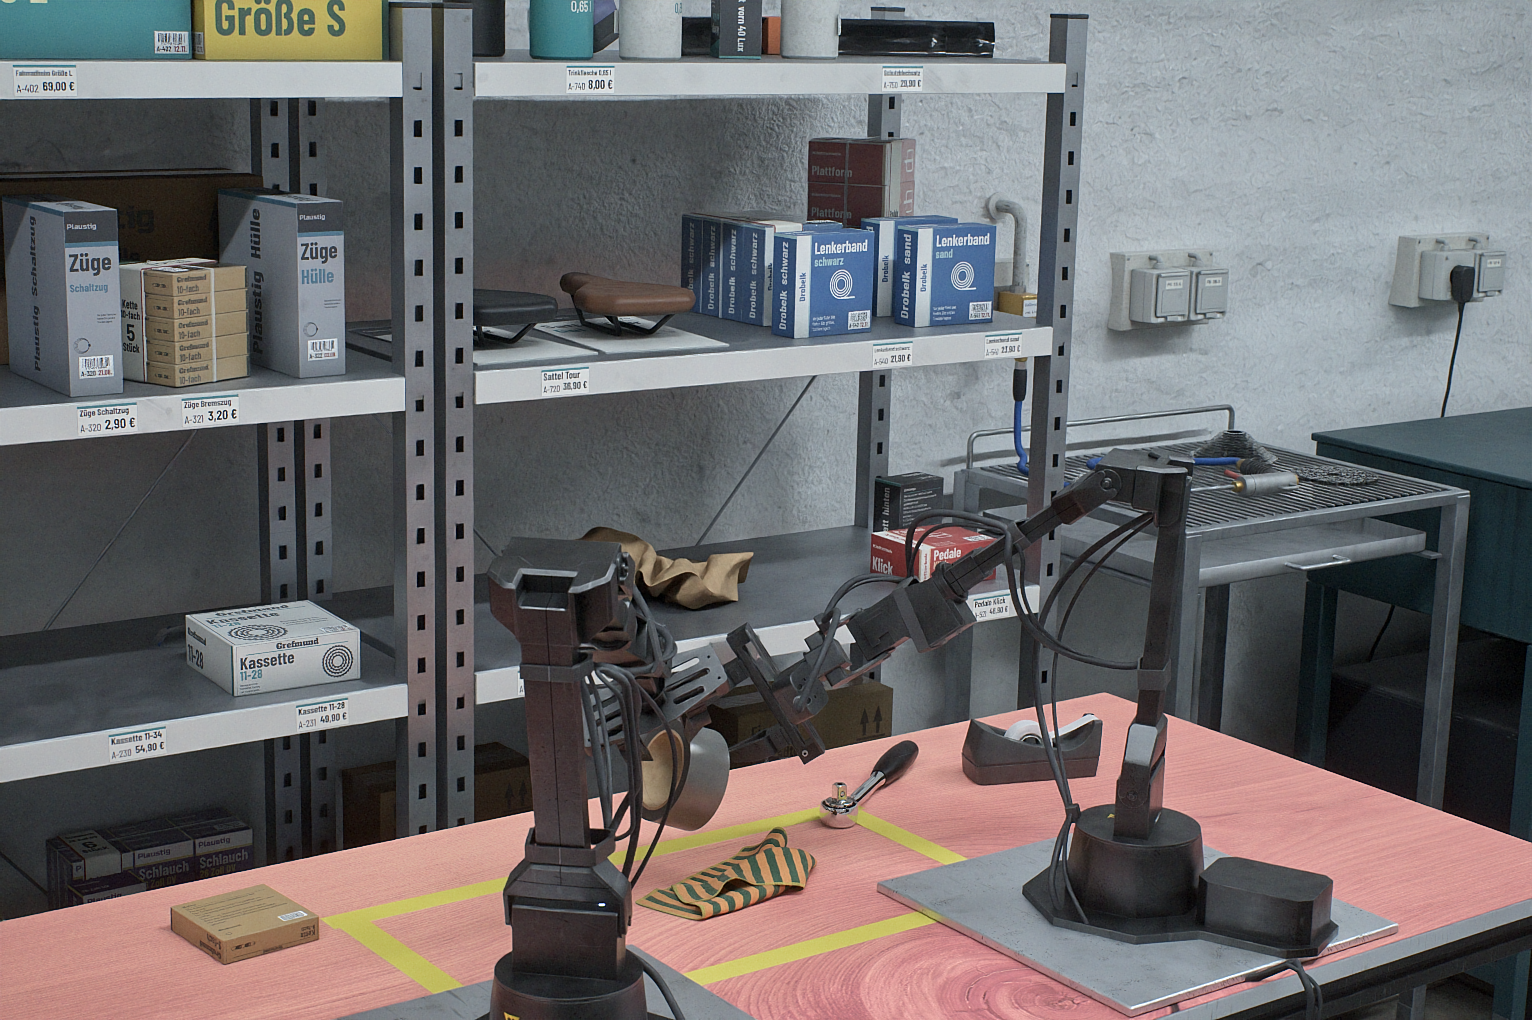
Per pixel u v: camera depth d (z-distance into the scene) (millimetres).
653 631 2136
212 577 3133
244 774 3216
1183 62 3910
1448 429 4102
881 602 2390
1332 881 2306
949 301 3137
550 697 1865
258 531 3159
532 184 3302
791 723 2428
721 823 2611
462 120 2616
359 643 2716
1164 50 3875
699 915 2349
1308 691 4113
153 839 2907
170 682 2694
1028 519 2344
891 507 3326
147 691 2658
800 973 2221
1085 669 4080
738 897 2368
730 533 3605
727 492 3589
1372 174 4239
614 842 1951
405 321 2624
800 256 2970
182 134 2986
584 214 3365
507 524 3375
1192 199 4006
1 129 2865
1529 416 4251
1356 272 4279
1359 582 3992
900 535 3253
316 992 2153
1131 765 2307
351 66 2527
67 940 2254
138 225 2700
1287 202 4138
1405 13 4157
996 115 3721
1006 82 3030
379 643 2887
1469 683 4080
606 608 1841
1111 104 3849
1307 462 3875
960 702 3840
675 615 3032
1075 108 3107
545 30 2721
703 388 3533
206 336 2550
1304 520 3493
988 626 3924
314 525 3034
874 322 3154
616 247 3405
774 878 2405
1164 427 4079
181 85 2427
